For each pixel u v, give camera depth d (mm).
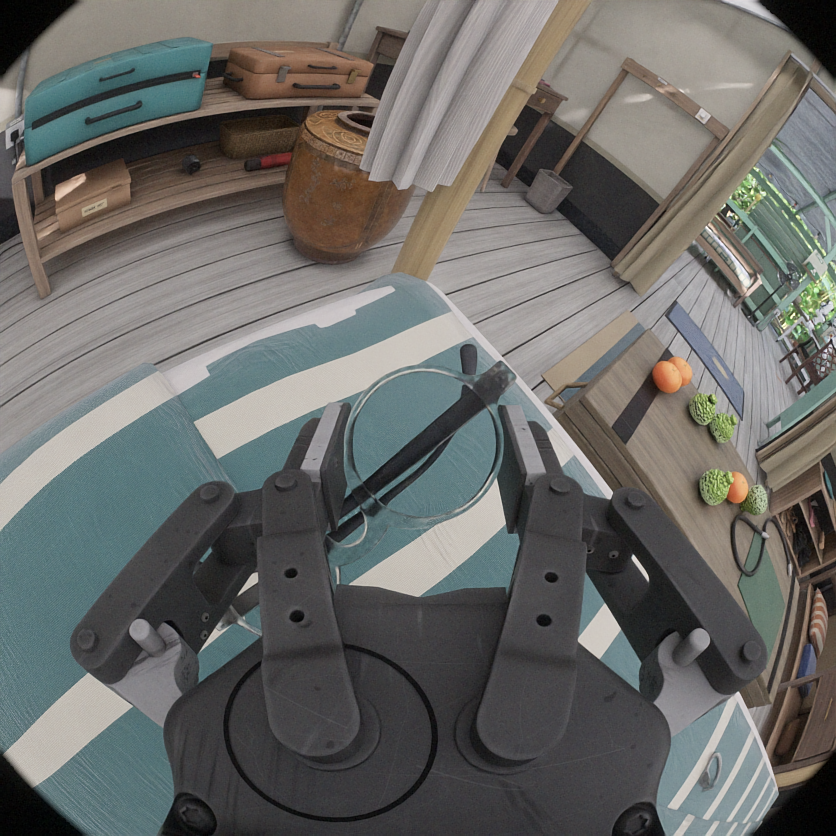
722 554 568
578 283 1784
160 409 249
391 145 295
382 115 281
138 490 216
